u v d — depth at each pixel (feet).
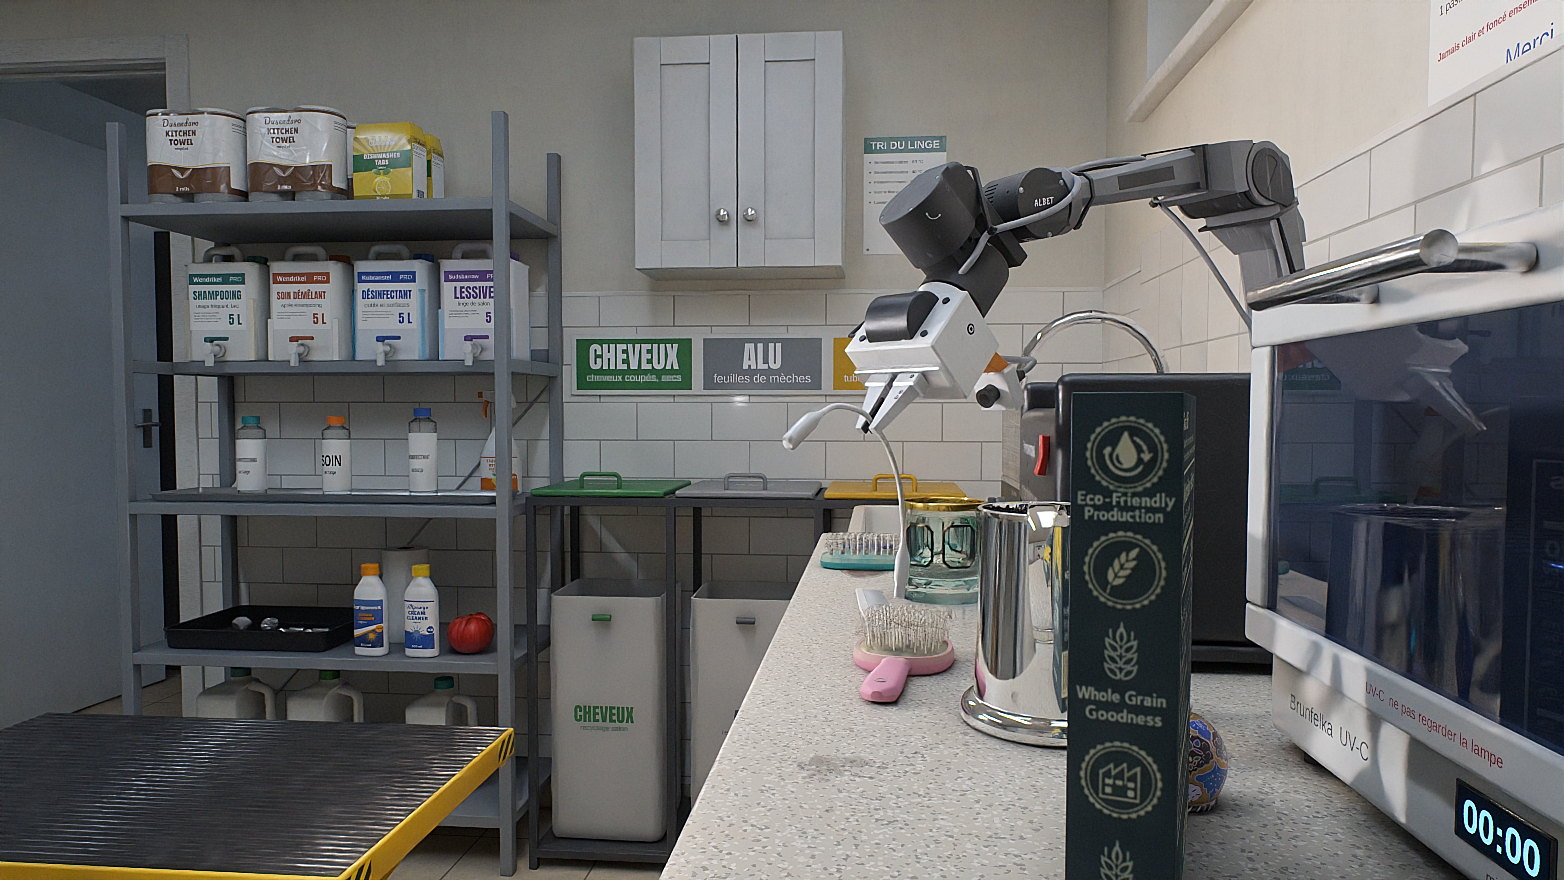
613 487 7.693
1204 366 5.584
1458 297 1.156
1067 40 8.156
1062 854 1.353
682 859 1.336
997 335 8.306
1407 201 3.454
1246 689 2.150
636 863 7.780
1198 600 2.266
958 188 2.494
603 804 7.763
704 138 7.787
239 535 9.044
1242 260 3.234
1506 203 2.906
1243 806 1.517
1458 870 1.236
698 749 7.672
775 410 8.516
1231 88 5.233
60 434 11.346
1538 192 2.764
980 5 8.212
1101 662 1.090
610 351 8.599
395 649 7.904
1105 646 1.087
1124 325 5.703
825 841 1.392
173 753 4.236
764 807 1.511
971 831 1.426
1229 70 5.265
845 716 1.958
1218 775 1.484
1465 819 1.209
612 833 7.768
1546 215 1.008
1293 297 1.282
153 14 8.915
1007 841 1.393
